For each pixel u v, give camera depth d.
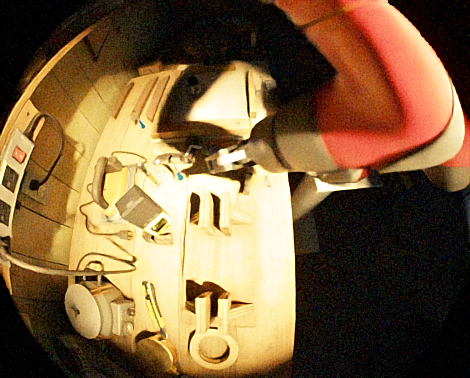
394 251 1.199
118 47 0.603
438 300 0.877
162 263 0.429
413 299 0.992
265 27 2.346
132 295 0.398
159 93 0.642
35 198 0.299
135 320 0.372
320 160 0.149
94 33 0.398
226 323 0.278
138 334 0.357
